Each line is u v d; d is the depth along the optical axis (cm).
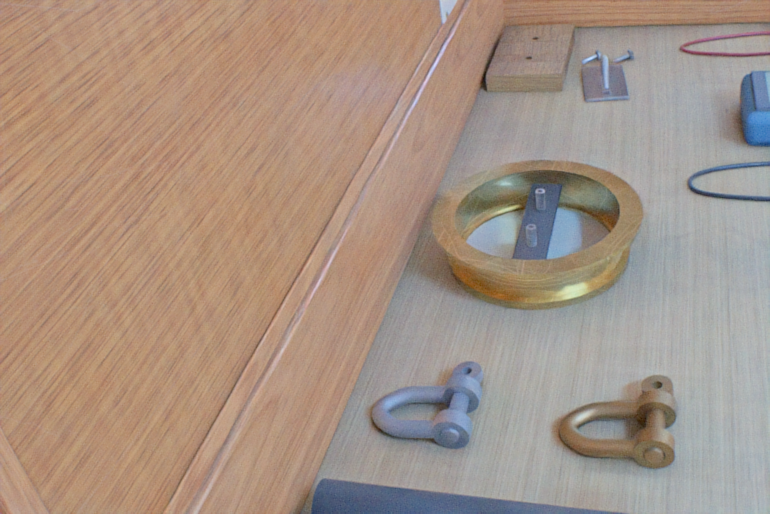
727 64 80.4
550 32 87.7
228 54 36.3
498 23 90.4
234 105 37.0
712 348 50.8
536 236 57.4
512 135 75.2
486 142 74.9
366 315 54.1
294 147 43.1
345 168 50.0
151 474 32.1
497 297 56.7
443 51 69.5
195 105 34.0
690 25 88.8
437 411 50.1
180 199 33.2
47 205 26.0
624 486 43.8
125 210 29.9
